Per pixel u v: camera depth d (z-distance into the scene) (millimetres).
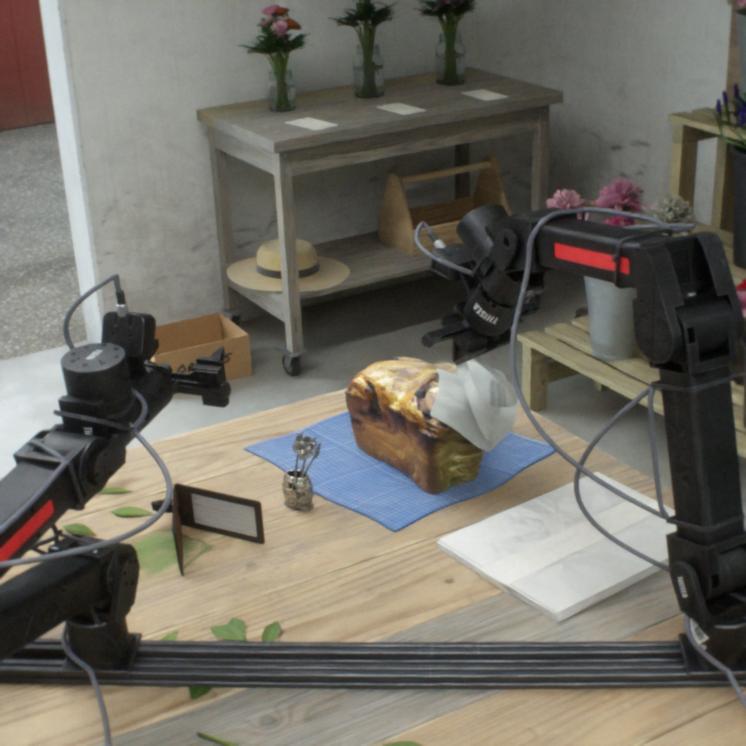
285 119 3839
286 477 1643
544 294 4610
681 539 1273
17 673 1335
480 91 4099
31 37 6926
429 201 4669
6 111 7016
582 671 1309
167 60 3950
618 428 3667
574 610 1428
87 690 1331
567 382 3950
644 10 4163
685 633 1351
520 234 1390
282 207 3748
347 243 4361
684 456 1242
